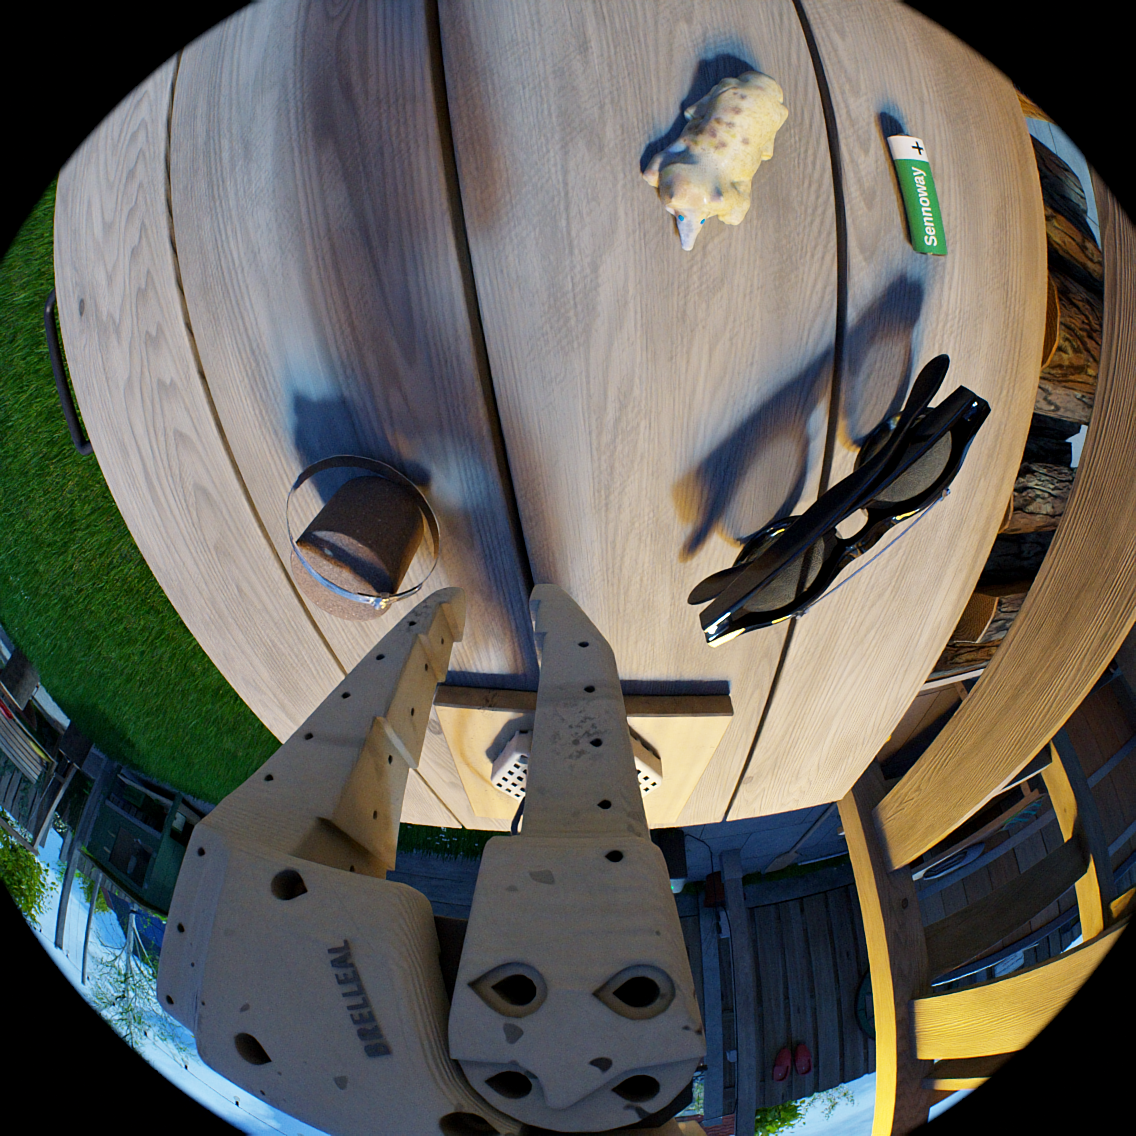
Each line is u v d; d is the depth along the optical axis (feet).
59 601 3.190
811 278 0.409
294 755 0.190
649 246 0.407
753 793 1.174
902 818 1.320
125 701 4.676
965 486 0.555
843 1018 4.618
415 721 0.252
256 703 0.980
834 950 6.093
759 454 0.556
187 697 4.316
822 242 0.379
